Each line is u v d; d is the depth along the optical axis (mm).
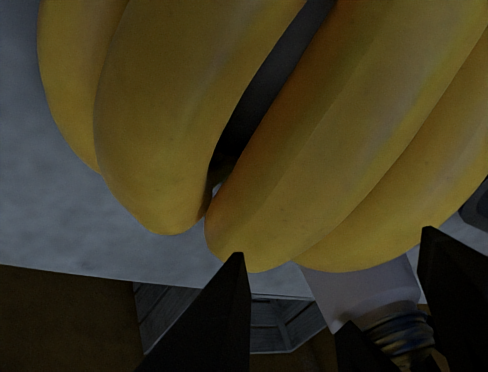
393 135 104
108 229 248
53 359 1081
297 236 126
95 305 1256
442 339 69
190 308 62
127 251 267
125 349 1216
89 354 1147
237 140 222
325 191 114
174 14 96
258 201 123
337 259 158
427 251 71
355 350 181
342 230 150
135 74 105
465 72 116
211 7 93
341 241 152
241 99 203
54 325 1145
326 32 105
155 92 105
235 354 62
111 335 1221
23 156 195
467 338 59
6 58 158
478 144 121
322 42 105
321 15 180
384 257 154
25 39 155
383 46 95
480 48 114
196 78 101
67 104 142
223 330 57
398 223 138
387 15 93
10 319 1083
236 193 131
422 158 127
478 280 57
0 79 164
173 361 53
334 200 115
